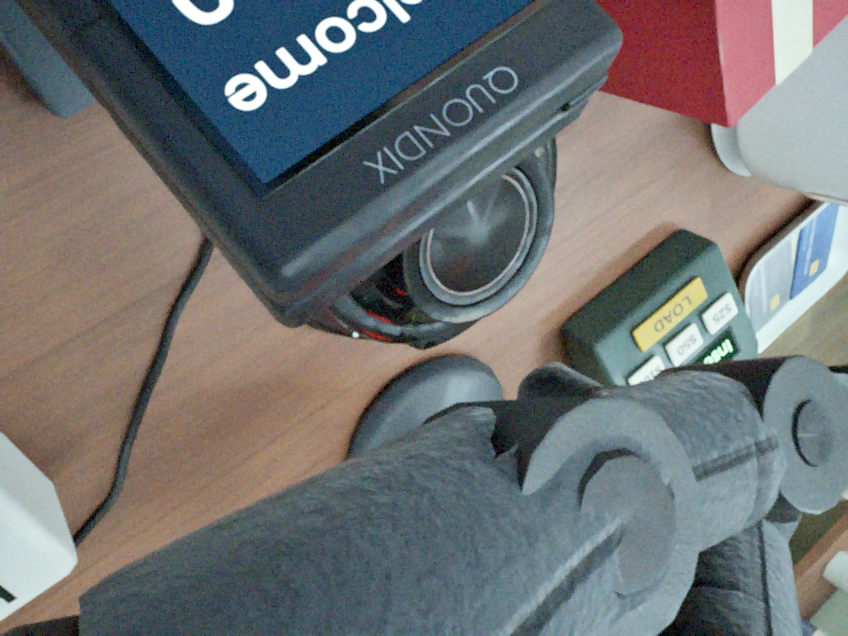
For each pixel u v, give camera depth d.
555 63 0.125
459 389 0.382
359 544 0.050
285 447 0.352
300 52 0.119
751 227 0.527
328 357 0.342
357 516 0.053
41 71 0.210
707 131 0.440
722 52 0.269
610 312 0.434
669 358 0.445
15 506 0.223
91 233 0.251
